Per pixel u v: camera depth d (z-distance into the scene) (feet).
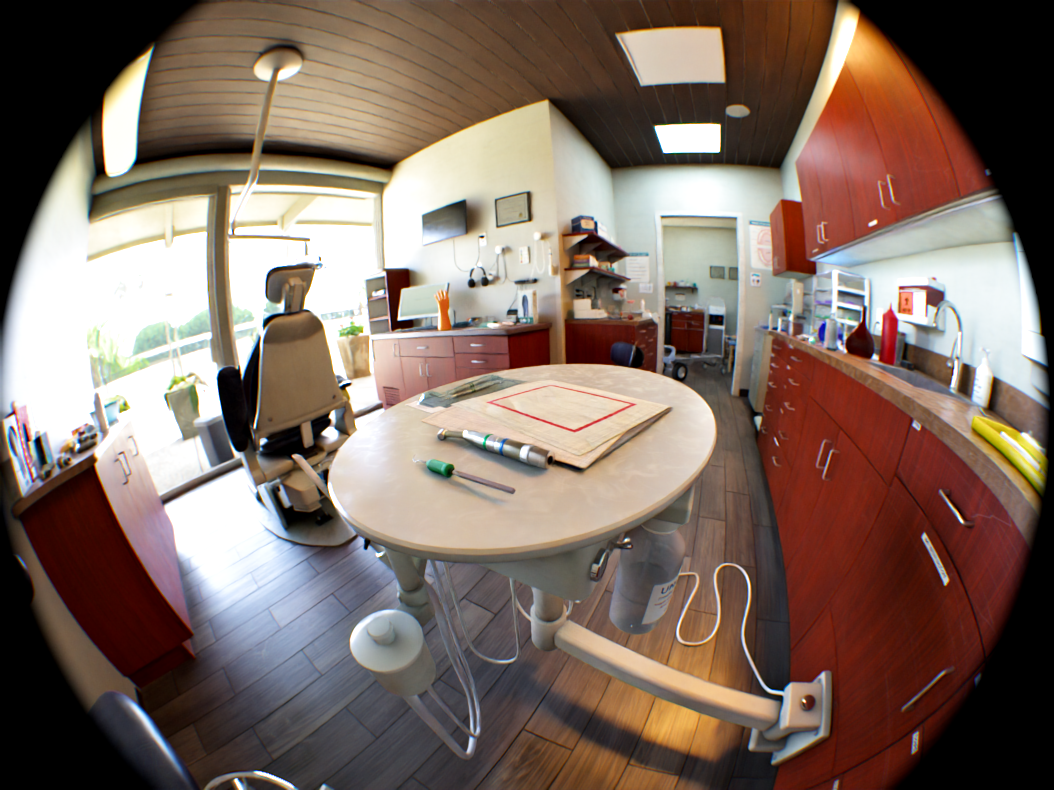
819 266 5.447
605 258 10.262
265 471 3.643
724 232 16.701
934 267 1.203
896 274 2.177
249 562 3.678
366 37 2.412
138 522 1.825
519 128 6.327
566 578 0.941
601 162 9.228
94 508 0.977
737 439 7.254
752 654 2.225
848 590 1.339
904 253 1.765
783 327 8.869
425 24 2.479
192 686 1.344
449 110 5.857
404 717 2.002
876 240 1.949
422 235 8.613
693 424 1.357
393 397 9.169
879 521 1.215
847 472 1.894
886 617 0.755
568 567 0.921
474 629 3.115
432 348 7.663
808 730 0.753
